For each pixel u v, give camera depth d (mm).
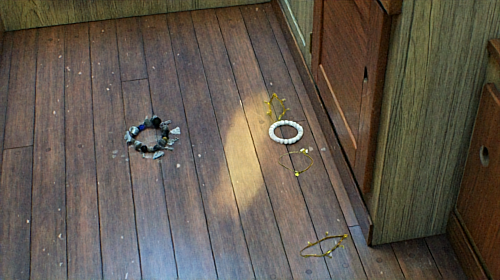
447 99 1284
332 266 1462
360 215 1519
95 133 1740
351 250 1493
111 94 1849
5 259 1458
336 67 1535
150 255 1474
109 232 1516
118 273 1439
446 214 1487
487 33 1207
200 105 1822
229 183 1626
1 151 1689
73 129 1749
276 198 1596
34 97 1837
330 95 1591
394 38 1199
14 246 1483
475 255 1397
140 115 1791
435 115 1303
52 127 1754
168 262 1462
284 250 1492
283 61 1963
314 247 1497
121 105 1818
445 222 1503
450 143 1357
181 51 1989
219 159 1682
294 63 1957
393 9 1143
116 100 1832
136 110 1804
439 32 1185
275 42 2028
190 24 2087
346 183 1596
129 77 1902
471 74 1258
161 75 1910
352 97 1449
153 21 2096
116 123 1768
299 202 1588
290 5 1943
